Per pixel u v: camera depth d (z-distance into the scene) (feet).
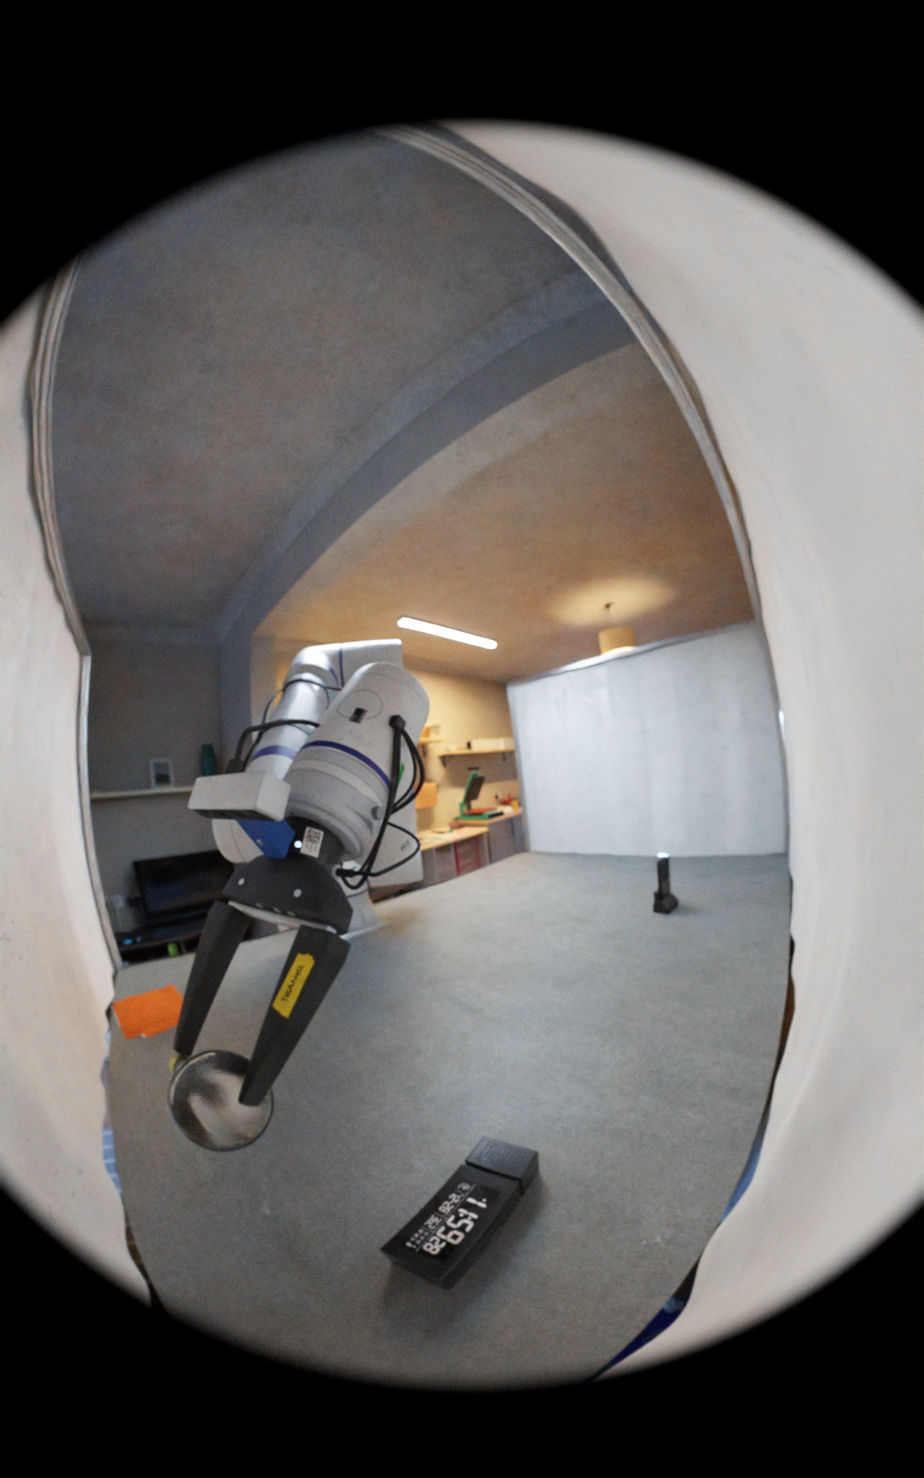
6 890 0.704
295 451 3.493
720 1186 0.520
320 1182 0.769
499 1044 1.741
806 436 0.260
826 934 0.759
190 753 7.664
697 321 0.317
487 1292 0.302
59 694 1.741
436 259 1.260
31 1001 0.611
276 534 5.065
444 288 1.611
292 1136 1.004
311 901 0.745
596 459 4.226
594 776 5.749
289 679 2.555
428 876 10.959
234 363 1.907
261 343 1.793
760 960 1.896
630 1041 1.559
